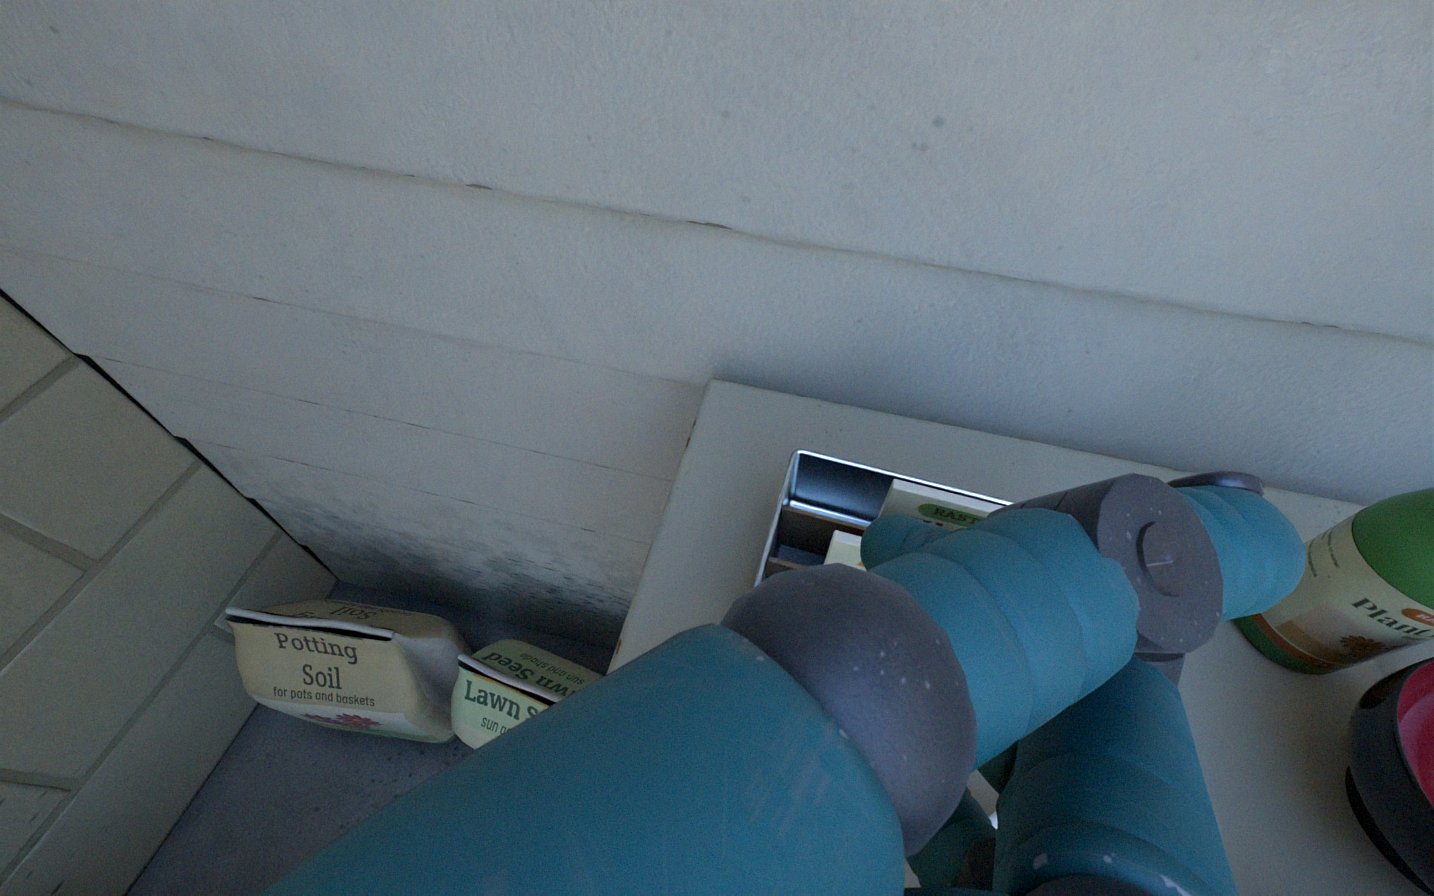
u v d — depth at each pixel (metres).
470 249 0.463
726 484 0.416
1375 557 0.292
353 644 0.846
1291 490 0.453
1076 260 0.355
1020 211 0.342
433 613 1.174
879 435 0.441
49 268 0.614
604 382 0.550
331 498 0.899
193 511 0.893
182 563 0.894
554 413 0.601
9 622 0.724
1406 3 0.253
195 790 0.998
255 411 0.747
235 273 0.544
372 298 0.527
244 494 0.960
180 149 0.457
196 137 0.446
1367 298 0.336
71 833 0.842
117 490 0.794
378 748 1.041
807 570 0.053
